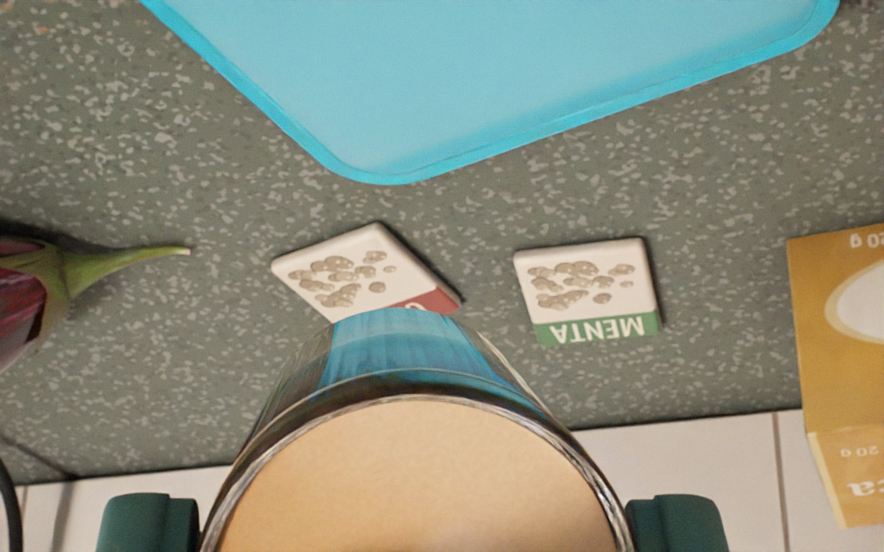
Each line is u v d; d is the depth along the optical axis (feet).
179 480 2.804
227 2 2.057
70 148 2.272
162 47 2.140
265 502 0.790
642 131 2.246
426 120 2.202
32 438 2.764
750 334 2.560
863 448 2.273
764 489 2.629
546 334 2.526
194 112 2.223
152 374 2.637
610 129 2.244
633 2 2.055
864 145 2.265
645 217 2.370
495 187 2.326
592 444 2.713
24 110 2.221
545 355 2.599
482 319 2.536
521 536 0.800
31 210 2.362
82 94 2.200
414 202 2.348
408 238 2.403
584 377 2.640
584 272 2.422
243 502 0.790
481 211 2.362
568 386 2.657
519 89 2.161
